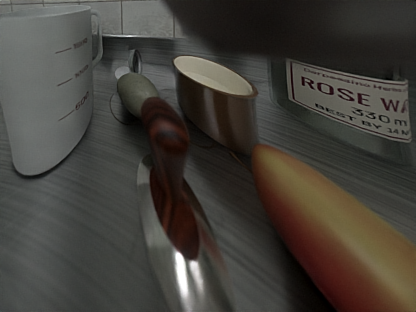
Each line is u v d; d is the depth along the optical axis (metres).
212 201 0.144
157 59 0.335
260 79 0.287
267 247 0.133
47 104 0.149
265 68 0.283
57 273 0.121
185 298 0.107
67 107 0.160
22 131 0.154
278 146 0.189
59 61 0.147
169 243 0.115
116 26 0.373
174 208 0.118
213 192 0.148
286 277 0.126
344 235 0.108
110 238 0.128
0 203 0.150
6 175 0.165
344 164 0.188
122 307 0.113
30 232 0.135
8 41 0.137
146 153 0.167
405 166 0.199
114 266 0.121
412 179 0.190
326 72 0.196
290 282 0.125
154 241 0.118
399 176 0.190
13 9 0.472
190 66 0.243
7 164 0.173
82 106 0.178
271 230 0.139
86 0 0.389
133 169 0.156
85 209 0.138
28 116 0.149
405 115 0.190
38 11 0.237
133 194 0.143
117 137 0.181
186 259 0.112
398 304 0.101
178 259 0.112
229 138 0.173
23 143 0.155
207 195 0.146
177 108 0.218
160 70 0.311
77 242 0.128
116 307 0.113
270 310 0.118
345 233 0.108
